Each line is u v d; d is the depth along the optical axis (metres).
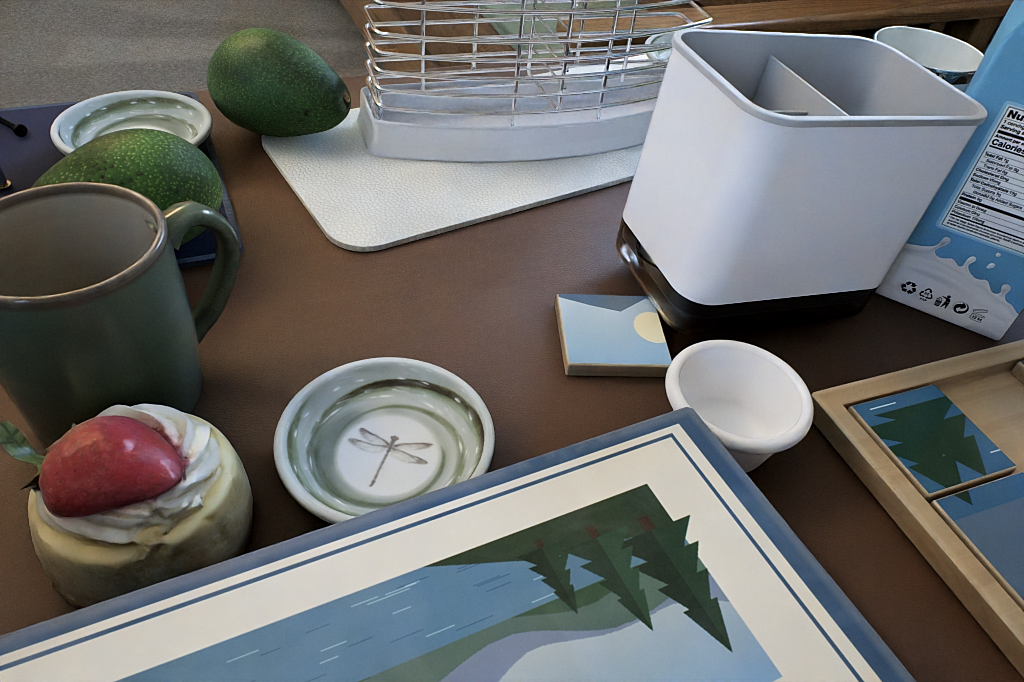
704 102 0.367
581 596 0.262
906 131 0.362
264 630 0.243
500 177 0.537
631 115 0.568
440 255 0.472
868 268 0.428
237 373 0.386
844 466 0.380
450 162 0.545
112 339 0.299
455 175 0.533
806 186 0.365
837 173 0.366
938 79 0.405
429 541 0.272
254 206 0.491
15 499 0.323
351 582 0.258
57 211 0.333
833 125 0.342
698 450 0.314
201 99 0.584
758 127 0.339
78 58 2.108
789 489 0.366
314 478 0.332
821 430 0.394
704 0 1.540
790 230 0.383
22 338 0.286
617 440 0.314
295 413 0.344
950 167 0.392
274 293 0.432
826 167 0.361
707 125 0.367
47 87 1.978
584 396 0.398
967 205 0.428
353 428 0.357
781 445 0.338
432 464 0.346
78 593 0.279
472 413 0.357
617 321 0.429
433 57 0.497
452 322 0.429
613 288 0.465
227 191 0.500
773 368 0.377
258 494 0.336
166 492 0.272
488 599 0.258
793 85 0.408
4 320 0.280
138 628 0.240
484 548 0.272
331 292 0.438
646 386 0.407
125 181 0.390
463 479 0.333
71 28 2.238
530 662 0.244
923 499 0.352
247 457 0.350
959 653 0.314
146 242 0.344
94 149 0.394
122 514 0.267
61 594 0.290
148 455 0.272
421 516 0.279
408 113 0.586
